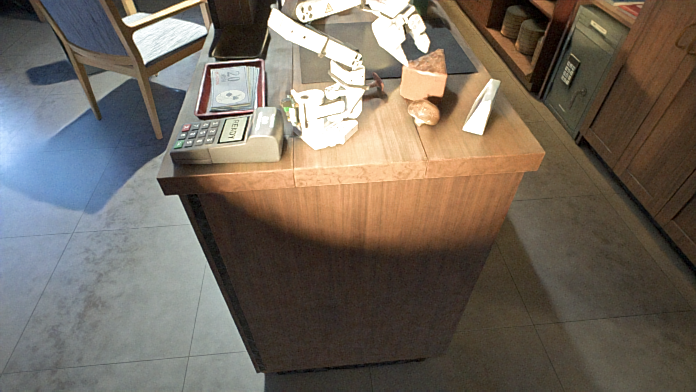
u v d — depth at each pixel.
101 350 1.332
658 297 1.459
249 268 0.804
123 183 1.911
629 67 1.698
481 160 0.634
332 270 0.836
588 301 1.449
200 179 0.608
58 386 1.251
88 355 1.320
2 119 2.302
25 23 3.291
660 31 1.536
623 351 1.318
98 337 1.364
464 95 0.758
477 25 3.167
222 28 0.981
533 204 1.795
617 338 1.350
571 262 1.571
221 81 0.780
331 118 0.655
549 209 1.773
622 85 1.744
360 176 0.635
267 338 1.034
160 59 1.967
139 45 1.980
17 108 2.383
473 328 1.379
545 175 1.932
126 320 1.408
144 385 1.251
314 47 0.534
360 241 0.773
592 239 1.652
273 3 1.105
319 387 1.244
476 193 0.704
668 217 1.550
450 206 0.723
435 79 0.693
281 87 0.784
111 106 2.392
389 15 0.582
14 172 1.973
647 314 1.411
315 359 1.159
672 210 1.530
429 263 0.851
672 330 1.369
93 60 1.996
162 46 2.001
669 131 1.528
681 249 1.504
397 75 0.808
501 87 2.519
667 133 1.537
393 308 0.981
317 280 0.859
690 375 1.262
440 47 0.897
